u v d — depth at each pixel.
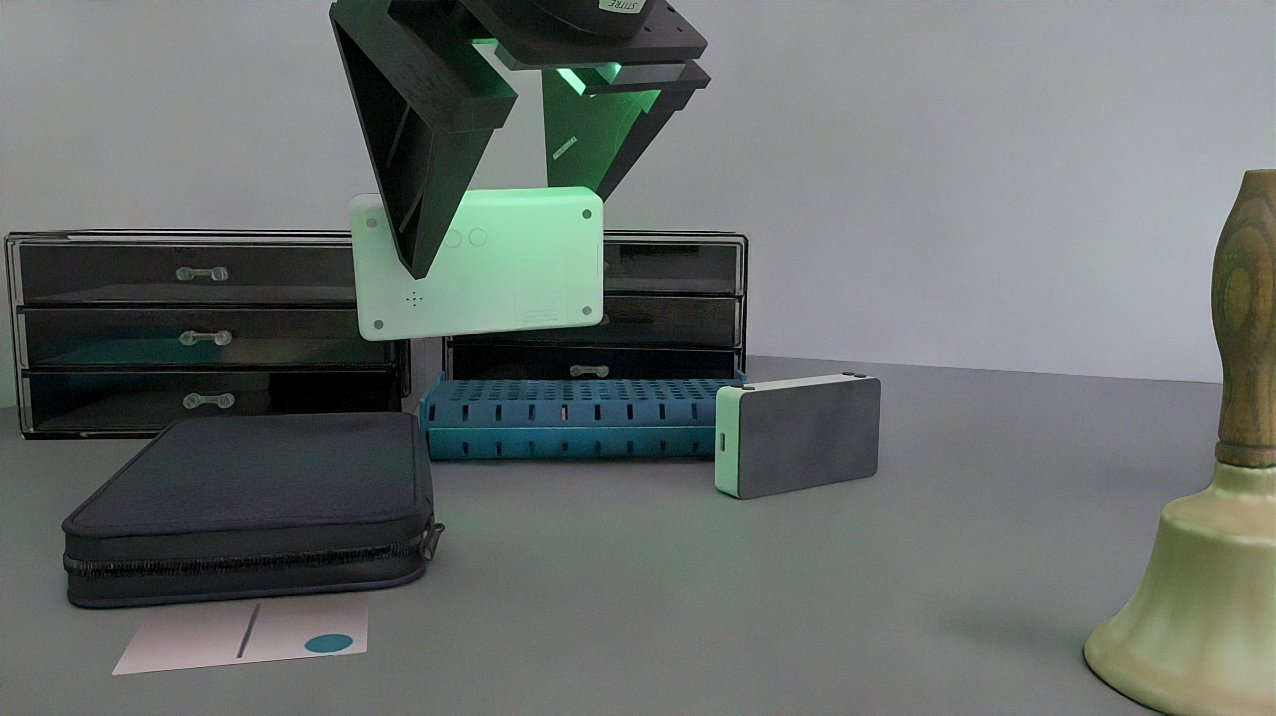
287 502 0.407
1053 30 0.928
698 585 0.407
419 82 0.336
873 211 1.007
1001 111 0.953
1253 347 0.306
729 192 1.059
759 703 0.310
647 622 0.370
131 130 0.840
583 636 0.357
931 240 0.991
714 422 0.603
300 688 0.317
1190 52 0.891
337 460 0.475
